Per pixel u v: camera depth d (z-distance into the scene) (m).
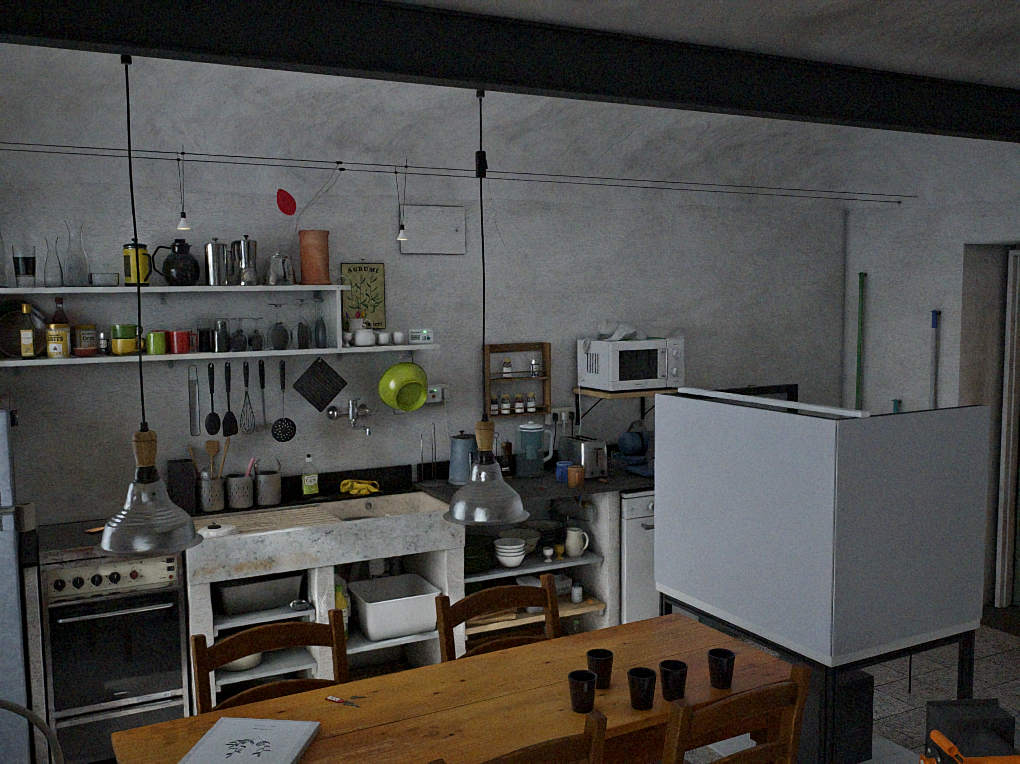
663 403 3.440
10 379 3.930
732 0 2.529
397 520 4.120
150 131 3.976
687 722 2.182
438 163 4.623
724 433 3.158
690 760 3.756
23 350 3.745
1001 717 2.136
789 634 2.946
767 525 3.004
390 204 4.594
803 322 5.830
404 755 2.200
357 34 2.154
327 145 4.319
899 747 3.363
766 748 2.362
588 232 5.102
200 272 4.229
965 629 3.087
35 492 4.006
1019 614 5.370
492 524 2.391
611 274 5.186
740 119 4.881
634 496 4.660
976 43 2.997
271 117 4.070
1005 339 5.354
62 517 4.062
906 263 5.527
